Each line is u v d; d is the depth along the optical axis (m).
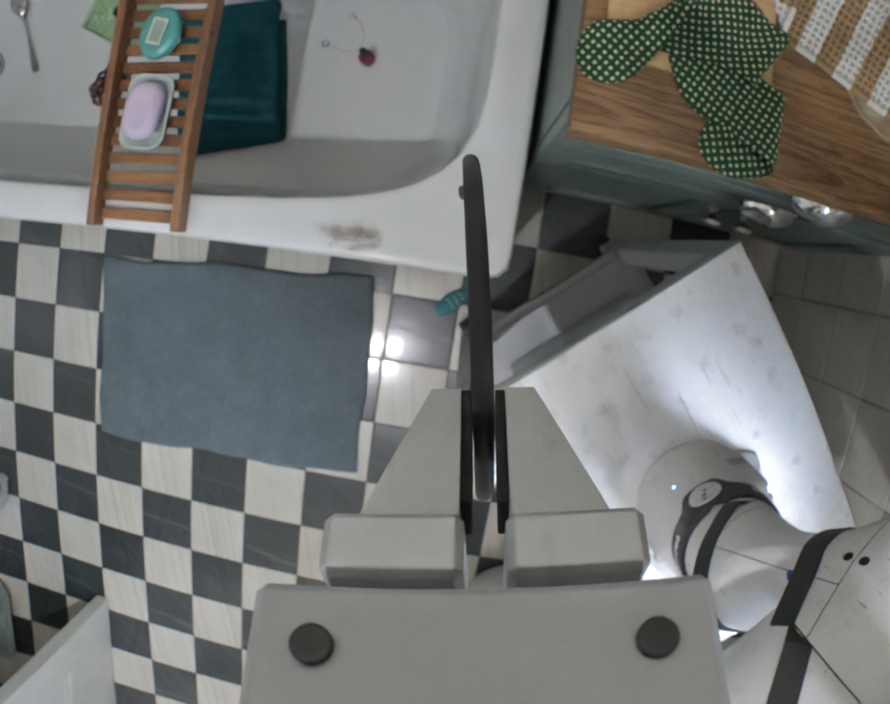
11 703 1.166
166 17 0.760
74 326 1.463
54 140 1.241
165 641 1.625
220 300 1.428
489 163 0.824
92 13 1.120
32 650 1.671
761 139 0.499
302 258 1.410
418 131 1.217
